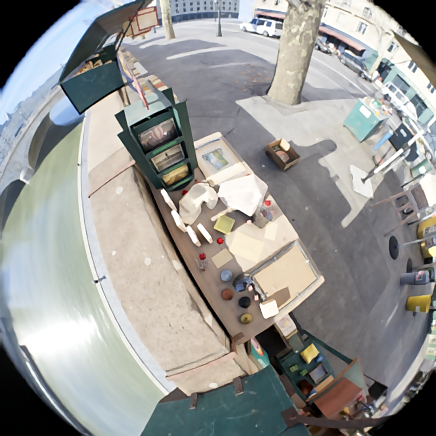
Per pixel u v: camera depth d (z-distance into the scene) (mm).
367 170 1956
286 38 1147
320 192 1742
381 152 2213
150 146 500
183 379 436
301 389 697
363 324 1210
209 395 382
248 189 787
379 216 1692
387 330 1104
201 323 536
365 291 1357
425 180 732
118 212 663
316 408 314
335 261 1485
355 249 1530
